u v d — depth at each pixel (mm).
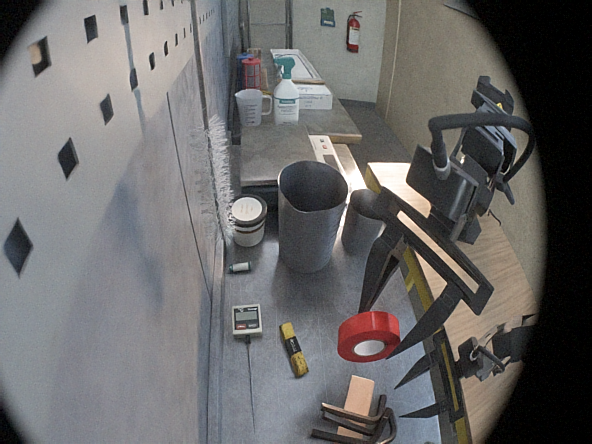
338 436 358
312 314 538
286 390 442
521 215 1035
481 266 533
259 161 702
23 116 51
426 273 541
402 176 772
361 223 560
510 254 545
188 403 280
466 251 570
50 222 70
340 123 1054
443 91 1778
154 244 222
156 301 218
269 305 556
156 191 230
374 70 2948
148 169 210
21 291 53
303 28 2653
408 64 2265
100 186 105
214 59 611
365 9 2399
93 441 92
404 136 2671
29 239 59
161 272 236
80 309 107
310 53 2867
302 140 767
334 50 2820
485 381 346
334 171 553
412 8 1834
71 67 72
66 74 69
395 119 2823
